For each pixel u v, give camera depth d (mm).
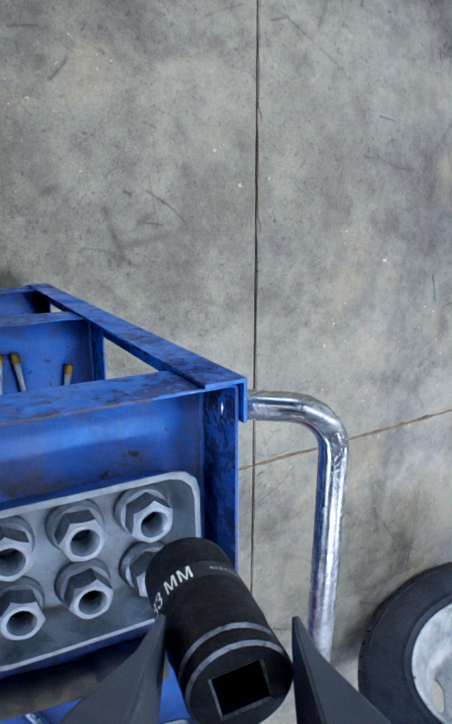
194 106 1216
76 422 397
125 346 622
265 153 1344
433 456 2026
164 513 436
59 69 1042
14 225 1076
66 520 386
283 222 1422
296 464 1651
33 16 987
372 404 1769
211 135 1256
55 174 1094
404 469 1947
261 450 1565
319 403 414
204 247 1319
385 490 1917
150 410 427
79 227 1149
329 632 466
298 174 1411
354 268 1590
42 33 1005
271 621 1771
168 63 1157
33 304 1010
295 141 1381
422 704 1653
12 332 679
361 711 151
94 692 158
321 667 175
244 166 1322
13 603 368
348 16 1372
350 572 1930
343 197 1507
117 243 1203
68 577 406
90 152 1120
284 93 1330
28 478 386
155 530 421
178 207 1258
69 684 410
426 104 1596
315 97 1381
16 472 381
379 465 1864
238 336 1432
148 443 433
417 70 1545
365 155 1514
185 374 404
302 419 412
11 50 984
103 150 1134
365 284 1628
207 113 1237
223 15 1193
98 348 711
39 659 386
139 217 1215
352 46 1402
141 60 1124
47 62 1026
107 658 432
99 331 696
